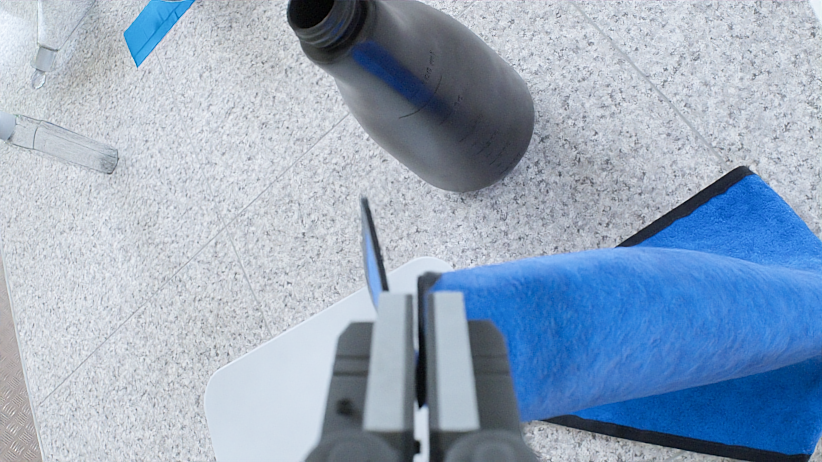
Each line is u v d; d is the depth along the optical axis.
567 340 0.154
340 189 0.435
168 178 0.530
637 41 0.352
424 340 0.117
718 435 0.288
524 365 0.145
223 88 0.520
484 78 0.302
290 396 0.416
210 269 0.481
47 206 0.622
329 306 0.418
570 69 0.369
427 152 0.313
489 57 0.311
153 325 0.501
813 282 0.239
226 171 0.496
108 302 0.536
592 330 0.159
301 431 0.406
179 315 0.488
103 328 0.533
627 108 0.347
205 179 0.506
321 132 0.455
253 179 0.479
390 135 0.298
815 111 0.297
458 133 0.302
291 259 0.443
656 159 0.333
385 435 0.082
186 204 0.511
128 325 0.516
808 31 0.306
